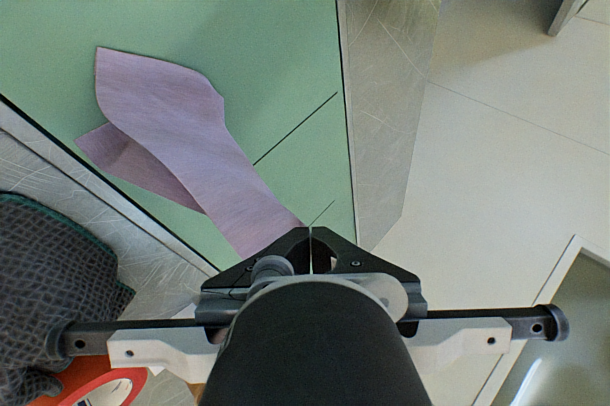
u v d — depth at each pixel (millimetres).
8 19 177
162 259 370
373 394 53
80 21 200
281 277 102
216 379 66
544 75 1480
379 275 99
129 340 101
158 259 366
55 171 236
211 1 254
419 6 490
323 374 55
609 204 1115
